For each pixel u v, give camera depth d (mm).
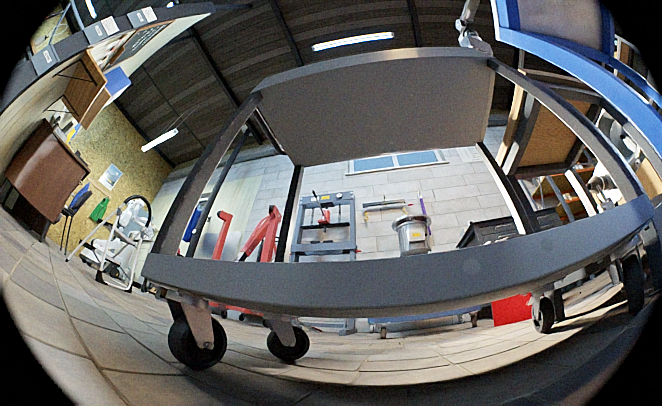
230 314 2028
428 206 2326
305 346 387
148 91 3066
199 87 3128
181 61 2586
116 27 410
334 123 630
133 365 93
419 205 2370
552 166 516
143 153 4090
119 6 1031
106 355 76
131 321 274
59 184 618
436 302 114
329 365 337
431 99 527
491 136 2746
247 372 221
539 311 260
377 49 2613
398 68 459
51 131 490
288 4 1978
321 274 148
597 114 255
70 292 177
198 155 4843
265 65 2891
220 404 93
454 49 446
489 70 405
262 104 572
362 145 701
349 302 129
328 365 337
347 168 3084
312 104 574
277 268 160
